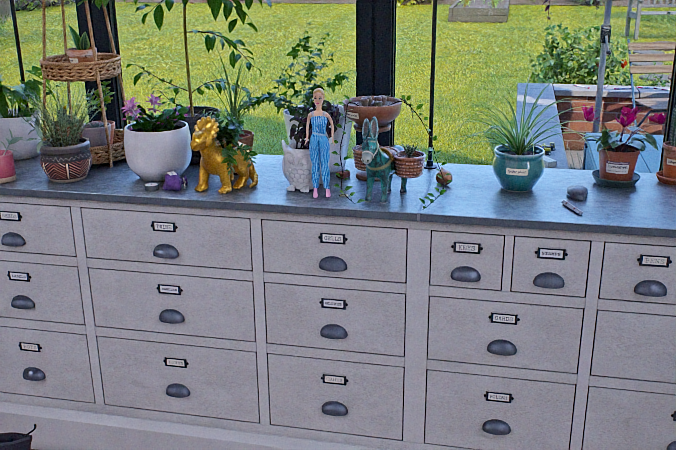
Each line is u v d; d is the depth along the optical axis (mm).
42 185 2273
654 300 1986
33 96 2427
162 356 2367
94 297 2350
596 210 2022
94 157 2429
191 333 2318
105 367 2426
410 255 2087
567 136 6093
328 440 2337
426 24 16243
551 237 1989
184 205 2151
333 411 2273
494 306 2085
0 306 2436
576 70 6490
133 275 2295
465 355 2150
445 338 2146
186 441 2417
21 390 2529
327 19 17354
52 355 2455
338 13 18870
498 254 2035
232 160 2117
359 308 2172
